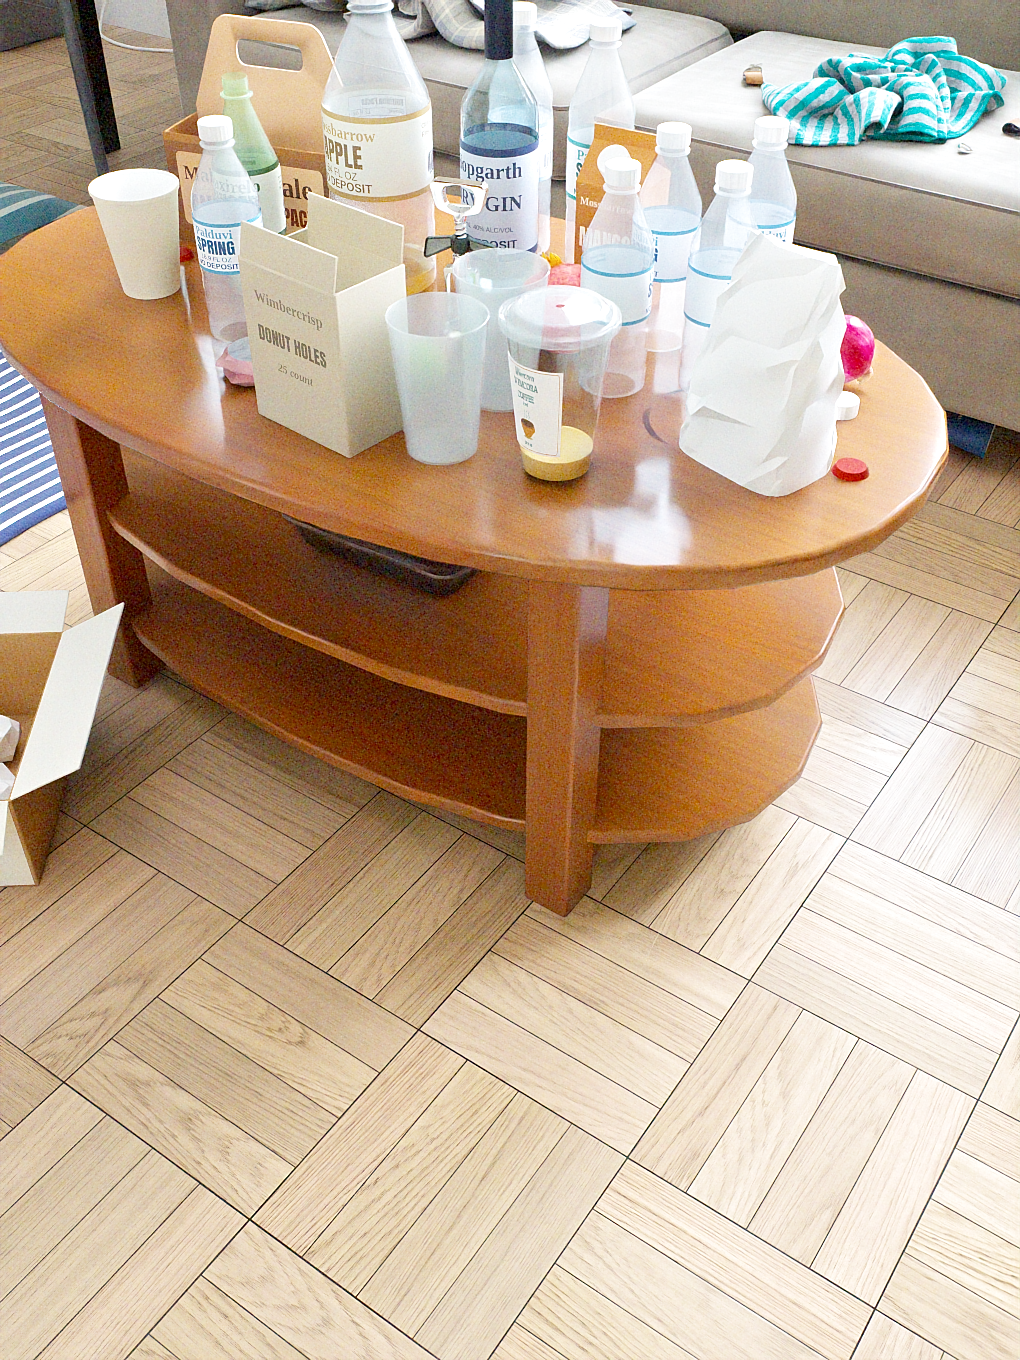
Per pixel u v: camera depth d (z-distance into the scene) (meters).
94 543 1.517
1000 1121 1.204
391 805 1.500
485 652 1.301
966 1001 1.302
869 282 1.926
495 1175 1.163
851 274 1.936
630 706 1.241
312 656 1.540
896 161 1.840
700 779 1.390
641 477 1.156
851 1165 1.171
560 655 1.164
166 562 1.417
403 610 1.351
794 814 1.491
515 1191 1.152
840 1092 1.226
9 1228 1.126
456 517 1.109
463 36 2.193
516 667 1.284
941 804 1.503
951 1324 1.068
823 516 1.111
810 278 1.066
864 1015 1.289
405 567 1.350
